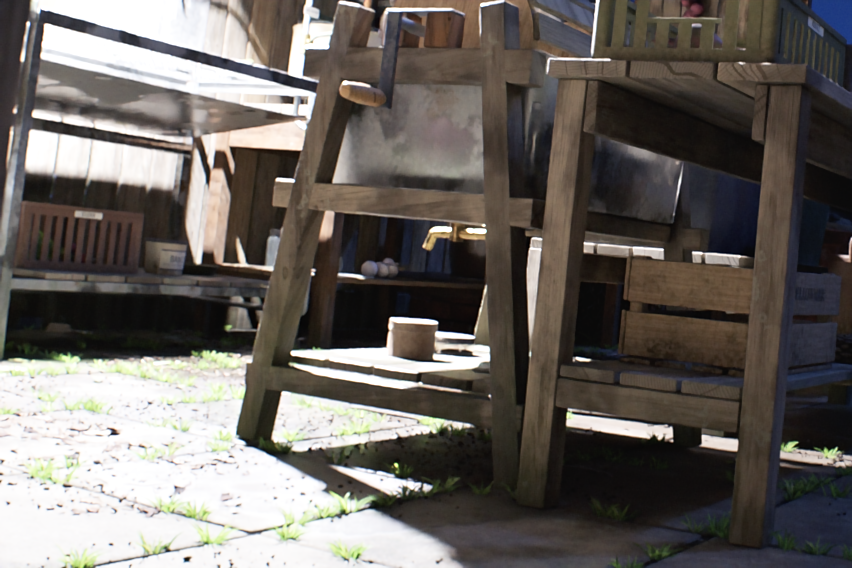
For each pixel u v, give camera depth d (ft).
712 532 5.680
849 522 6.226
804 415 11.037
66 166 11.894
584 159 6.077
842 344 7.895
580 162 6.040
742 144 7.939
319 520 5.210
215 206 13.501
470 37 7.132
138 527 4.634
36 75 9.259
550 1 7.216
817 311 6.883
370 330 16.359
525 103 6.689
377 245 16.744
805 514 6.344
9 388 7.690
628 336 6.368
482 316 9.115
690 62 5.787
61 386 8.078
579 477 6.840
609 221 7.714
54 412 6.993
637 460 7.476
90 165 12.201
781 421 5.587
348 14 6.983
